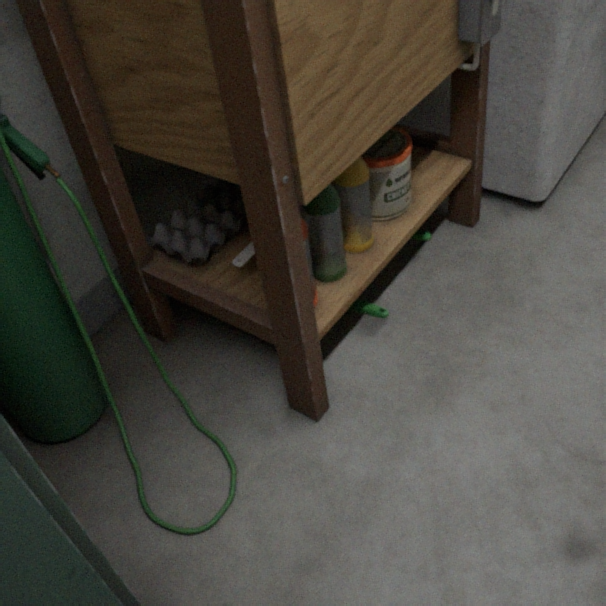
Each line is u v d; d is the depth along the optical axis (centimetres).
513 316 128.5
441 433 111.0
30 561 57.5
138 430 118.7
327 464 109.2
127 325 139.3
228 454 111.9
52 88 98.9
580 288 131.9
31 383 106.4
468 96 128.9
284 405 119.2
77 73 95.7
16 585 56.9
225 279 118.9
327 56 80.1
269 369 125.9
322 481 107.0
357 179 109.5
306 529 101.1
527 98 134.1
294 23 72.9
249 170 83.2
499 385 116.8
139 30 84.7
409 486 104.5
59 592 62.1
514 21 125.5
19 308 97.8
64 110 100.8
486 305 131.5
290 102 77.2
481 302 132.3
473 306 131.7
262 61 72.2
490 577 92.2
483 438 109.3
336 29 79.7
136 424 119.8
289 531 101.2
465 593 91.0
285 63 74.0
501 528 97.4
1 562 54.6
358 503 103.4
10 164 94.2
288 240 88.5
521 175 146.6
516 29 126.2
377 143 120.8
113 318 141.2
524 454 106.1
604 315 125.8
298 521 102.3
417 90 102.6
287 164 82.5
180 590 96.0
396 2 88.9
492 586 91.2
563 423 109.4
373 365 123.7
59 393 110.4
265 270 95.3
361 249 119.6
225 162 91.4
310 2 73.9
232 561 98.6
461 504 101.1
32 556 57.5
